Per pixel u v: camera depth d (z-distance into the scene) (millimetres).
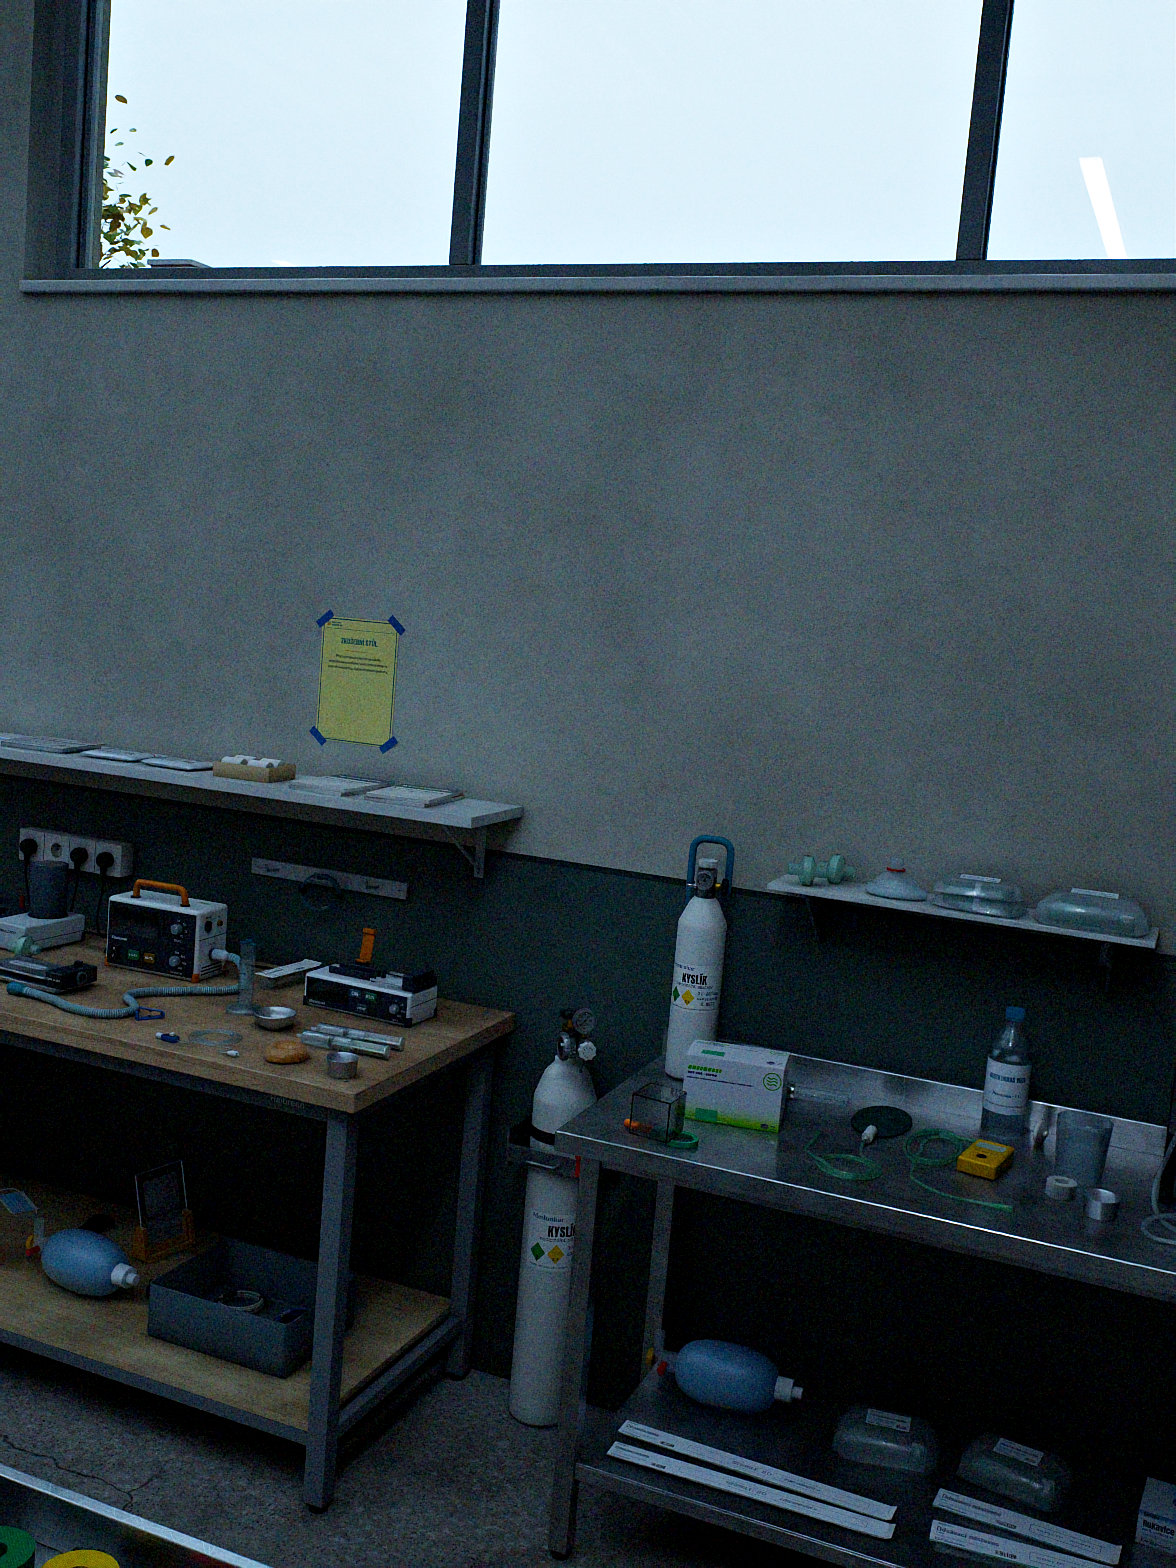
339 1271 2938
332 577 3600
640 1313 3422
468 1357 3555
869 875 3145
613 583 3321
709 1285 3352
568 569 3361
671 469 3251
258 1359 3168
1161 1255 2456
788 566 3166
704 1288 3357
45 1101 4066
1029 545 2974
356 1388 3158
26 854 3937
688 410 3226
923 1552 2699
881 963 3149
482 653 3459
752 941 3255
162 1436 3220
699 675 3259
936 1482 2924
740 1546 3006
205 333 3691
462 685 3485
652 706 3306
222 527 3712
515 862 3464
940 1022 3110
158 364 3752
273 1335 3149
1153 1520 2766
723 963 3285
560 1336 3349
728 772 3249
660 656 3291
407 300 3469
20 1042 3216
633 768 3334
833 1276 3238
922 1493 2882
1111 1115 2969
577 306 3308
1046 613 2970
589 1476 2880
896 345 3046
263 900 3744
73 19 3868
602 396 3300
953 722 3056
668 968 3336
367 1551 2895
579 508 3340
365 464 3543
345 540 3579
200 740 3783
